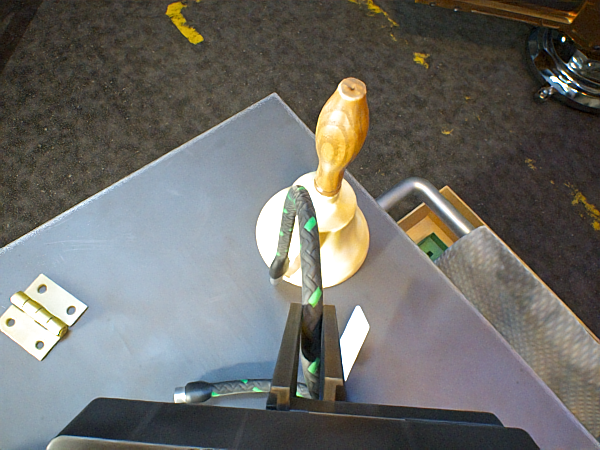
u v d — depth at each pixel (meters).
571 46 1.530
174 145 1.406
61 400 0.318
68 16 1.573
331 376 0.132
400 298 0.365
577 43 1.443
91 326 0.339
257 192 0.393
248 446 0.101
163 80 1.497
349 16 1.671
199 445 0.100
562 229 1.394
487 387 0.344
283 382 0.127
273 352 0.342
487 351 0.354
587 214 1.422
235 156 0.405
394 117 1.510
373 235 0.385
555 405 0.342
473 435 0.109
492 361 0.351
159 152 1.392
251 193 0.392
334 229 0.326
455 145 1.485
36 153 1.359
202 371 0.333
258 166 0.403
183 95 1.480
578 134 1.541
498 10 1.365
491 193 1.425
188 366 0.333
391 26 1.667
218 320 0.348
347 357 0.326
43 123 1.401
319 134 0.261
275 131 0.418
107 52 1.524
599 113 1.585
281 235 0.291
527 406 0.340
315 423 0.111
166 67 1.519
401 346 0.351
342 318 0.356
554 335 0.409
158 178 0.390
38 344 0.331
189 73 1.516
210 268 0.363
